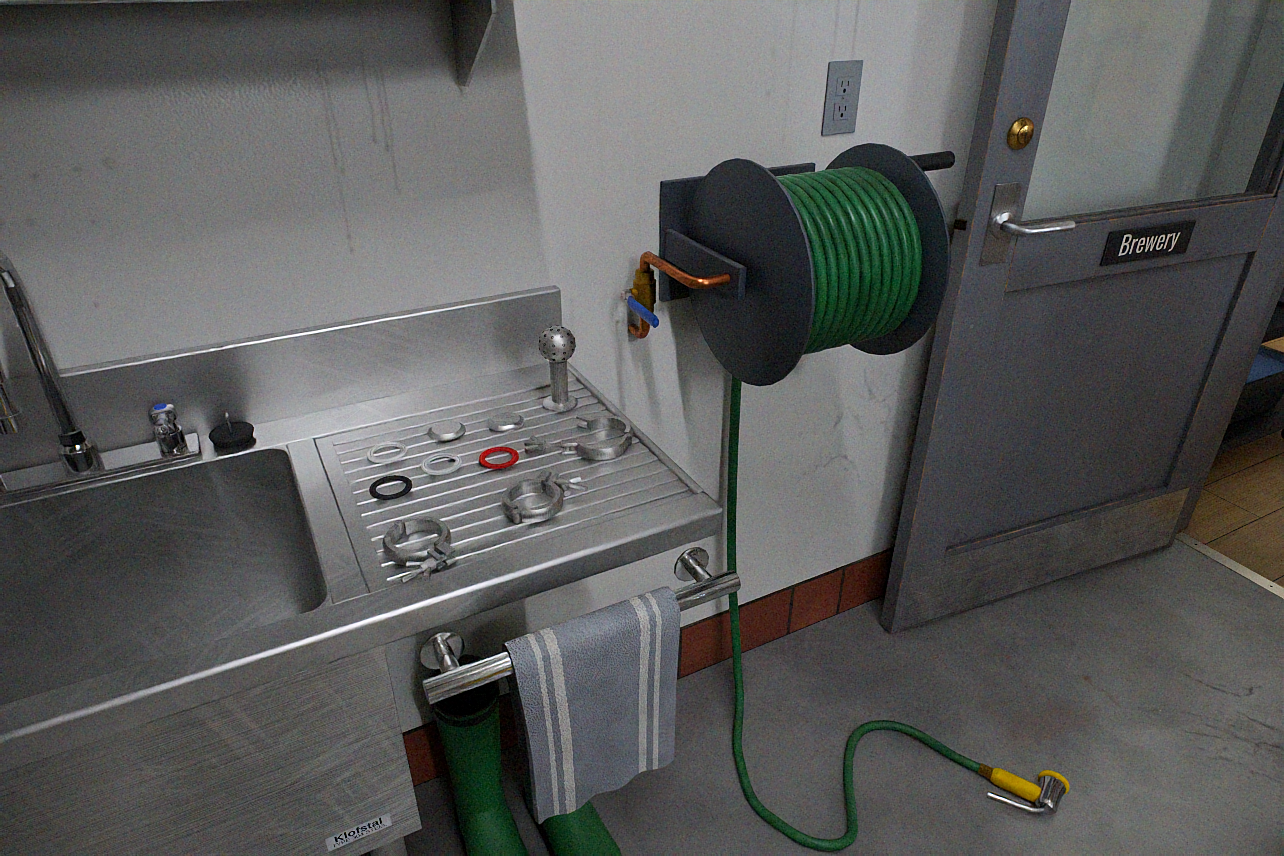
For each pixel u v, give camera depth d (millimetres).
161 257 1026
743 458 1669
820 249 1106
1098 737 1740
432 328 1209
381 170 1103
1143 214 1658
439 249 1187
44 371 958
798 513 1827
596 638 860
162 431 980
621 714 920
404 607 820
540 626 1608
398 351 1200
